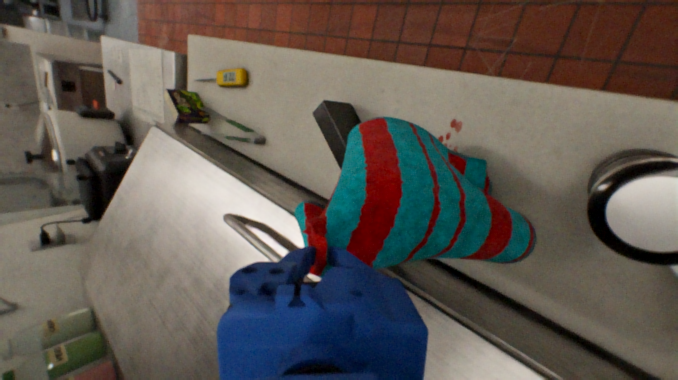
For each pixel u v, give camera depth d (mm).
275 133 557
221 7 2164
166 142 672
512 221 255
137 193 673
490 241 241
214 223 504
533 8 976
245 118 615
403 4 1263
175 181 605
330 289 96
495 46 1064
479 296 331
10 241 1022
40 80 2819
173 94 685
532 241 263
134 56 932
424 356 92
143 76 907
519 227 257
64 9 5615
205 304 460
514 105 298
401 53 1302
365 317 86
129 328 543
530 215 303
